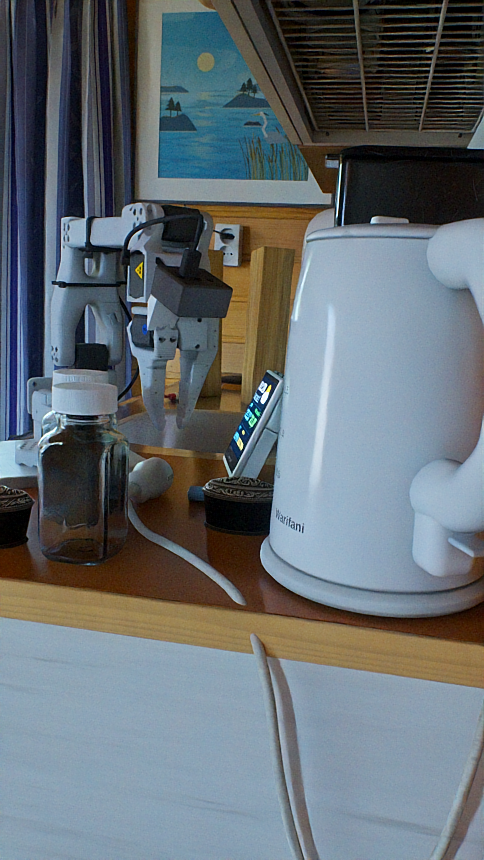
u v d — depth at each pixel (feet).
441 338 1.333
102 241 1.906
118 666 1.507
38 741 1.581
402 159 1.835
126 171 5.899
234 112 5.726
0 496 1.687
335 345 1.390
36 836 1.627
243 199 5.824
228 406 4.161
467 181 1.817
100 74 5.662
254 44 2.368
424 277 1.322
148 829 1.563
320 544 1.446
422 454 1.364
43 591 1.497
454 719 1.377
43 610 1.505
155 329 1.714
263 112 5.681
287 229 5.864
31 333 6.053
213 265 4.415
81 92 5.727
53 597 1.494
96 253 2.221
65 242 2.068
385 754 1.419
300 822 1.484
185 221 1.757
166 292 1.561
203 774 1.511
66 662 1.531
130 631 1.472
